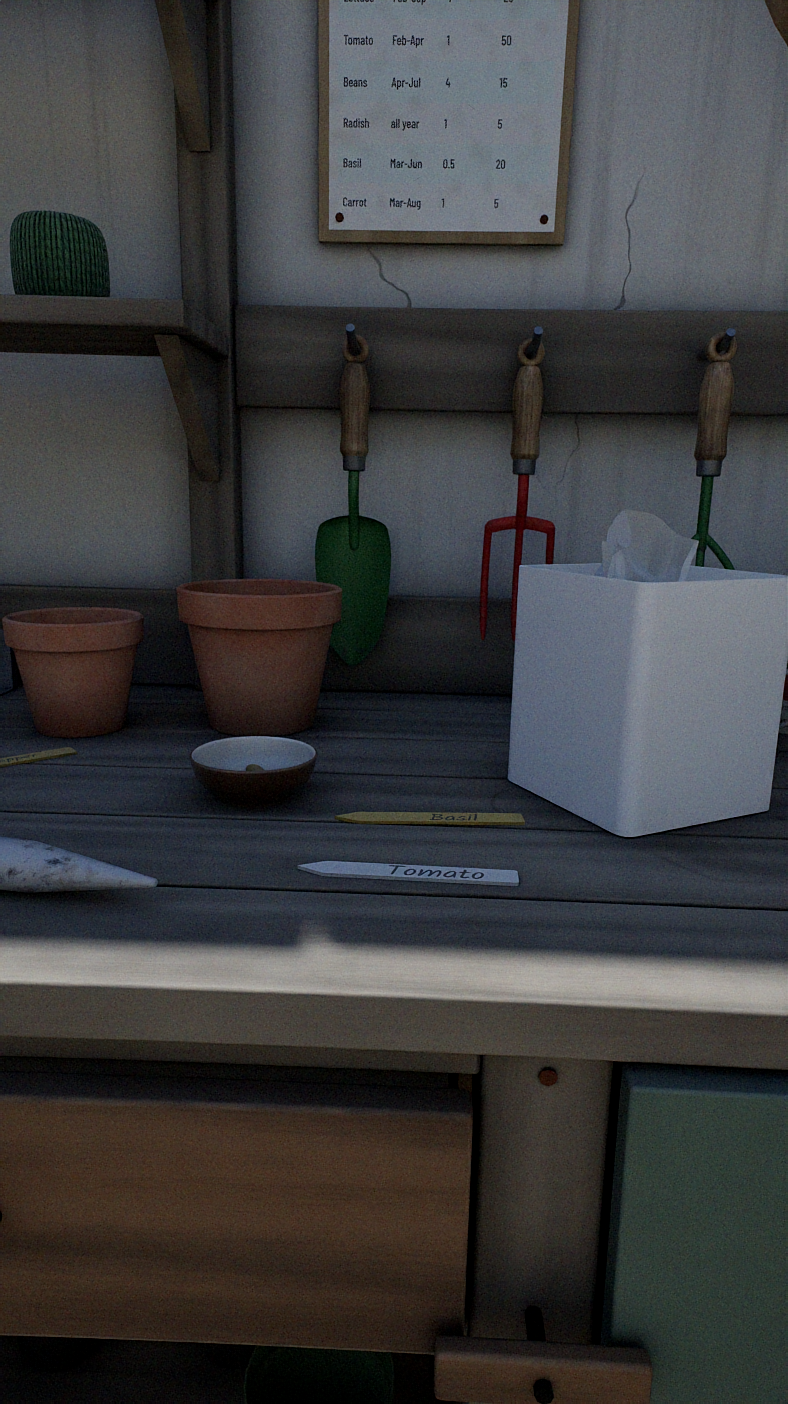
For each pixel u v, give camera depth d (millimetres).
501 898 460
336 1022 369
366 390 816
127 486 913
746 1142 362
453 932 419
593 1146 388
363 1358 827
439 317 830
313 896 453
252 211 851
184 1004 369
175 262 864
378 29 802
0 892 451
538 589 590
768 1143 362
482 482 899
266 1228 383
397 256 855
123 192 852
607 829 548
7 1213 386
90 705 721
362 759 688
